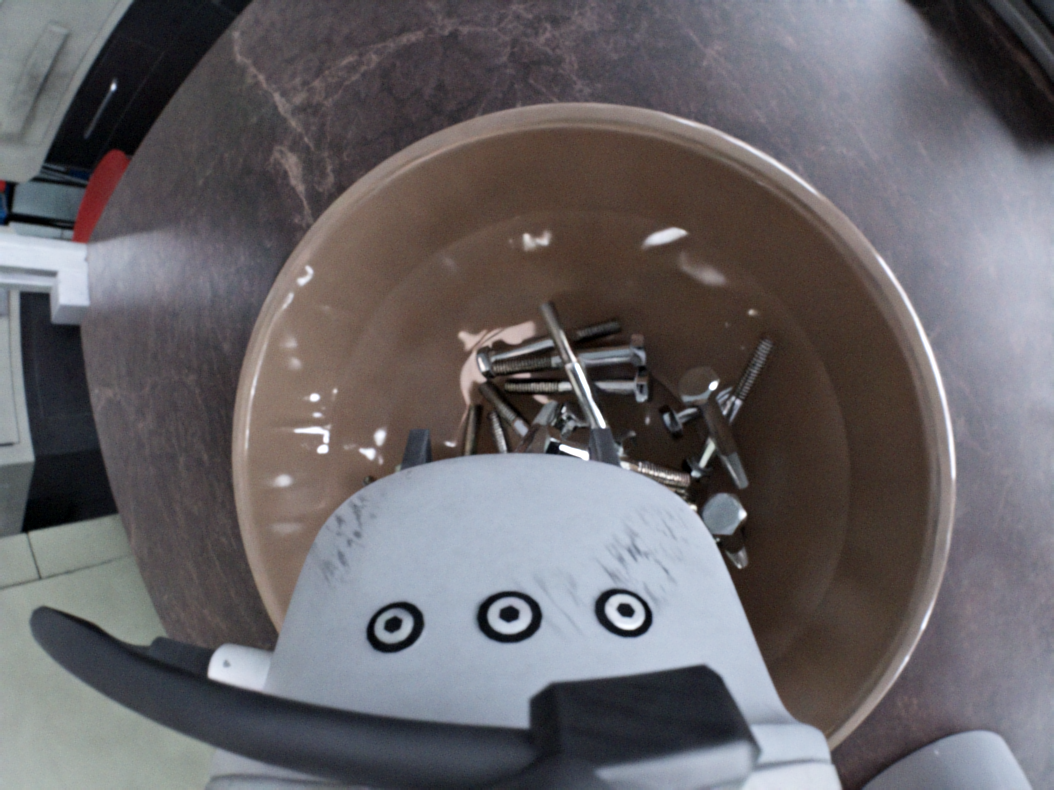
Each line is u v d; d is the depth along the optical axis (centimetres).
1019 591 10.6
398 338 16.3
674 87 15.4
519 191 12.5
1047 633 9.6
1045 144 9.2
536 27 17.2
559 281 15.2
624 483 7.2
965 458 12.0
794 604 11.6
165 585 29.6
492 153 11.1
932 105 11.5
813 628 10.6
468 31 18.4
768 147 14.3
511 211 13.4
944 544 7.0
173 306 26.9
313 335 14.5
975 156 11.0
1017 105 9.6
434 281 15.3
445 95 18.8
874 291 7.7
